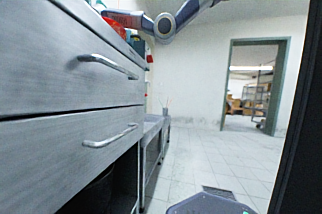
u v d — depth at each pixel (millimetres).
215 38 2241
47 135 133
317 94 187
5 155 99
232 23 2133
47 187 136
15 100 103
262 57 3749
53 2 129
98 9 382
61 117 149
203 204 436
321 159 171
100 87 216
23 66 107
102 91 222
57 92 141
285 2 1639
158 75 2632
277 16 1933
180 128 2516
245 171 1021
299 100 223
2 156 97
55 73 137
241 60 4149
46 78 128
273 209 261
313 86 195
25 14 103
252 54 3575
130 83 334
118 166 527
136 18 386
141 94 426
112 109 260
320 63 185
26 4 103
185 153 1332
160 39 407
